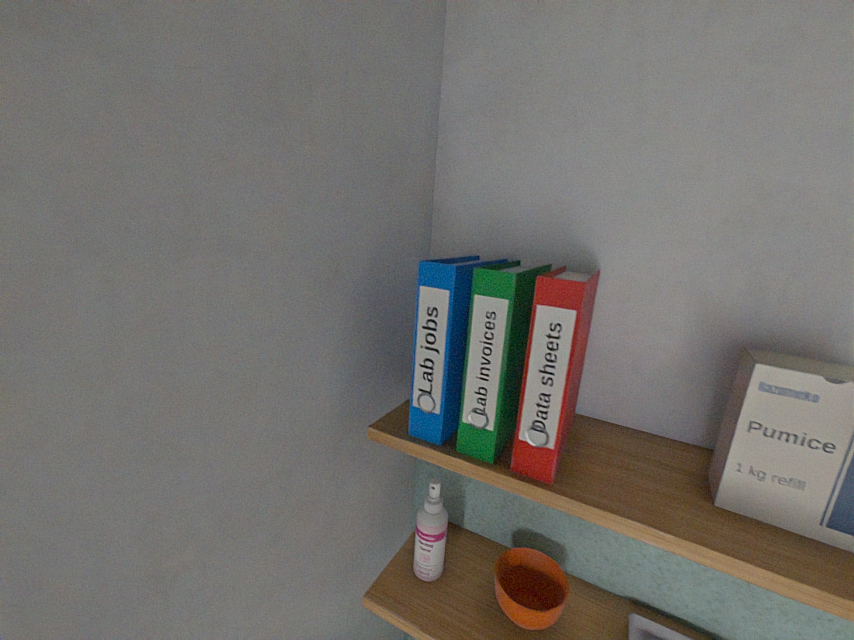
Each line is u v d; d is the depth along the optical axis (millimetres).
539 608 609
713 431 547
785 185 464
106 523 304
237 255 362
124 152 272
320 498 539
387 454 688
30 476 259
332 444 542
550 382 422
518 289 436
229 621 433
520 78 574
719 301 515
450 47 612
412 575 656
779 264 480
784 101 451
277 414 442
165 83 287
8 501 251
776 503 403
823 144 444
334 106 435
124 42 262
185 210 314
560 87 552
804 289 474
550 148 574
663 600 618
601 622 602
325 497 549
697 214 508
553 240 597
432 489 622
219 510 395
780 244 476
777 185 468
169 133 294
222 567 411
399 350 662
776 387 385
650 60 500
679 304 537
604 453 517
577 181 566
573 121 553
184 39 293
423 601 612
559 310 403
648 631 589
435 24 584
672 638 578
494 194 624
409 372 708
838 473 374
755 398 395
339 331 513
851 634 514
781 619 549
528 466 453
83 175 255
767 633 560
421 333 485
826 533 387
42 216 241
